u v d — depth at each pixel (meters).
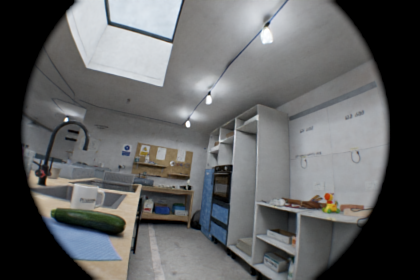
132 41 2.406
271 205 1.606
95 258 0.239
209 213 2.896
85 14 1.577
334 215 1.091
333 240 1.320
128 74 2.266
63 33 1.449
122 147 3.721
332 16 1.046
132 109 3.417
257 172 1.938
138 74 2.320
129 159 3.715
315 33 1.244
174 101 2.841
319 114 1.875
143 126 4.010
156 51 2.513
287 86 2.046
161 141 4.080
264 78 1.957
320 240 1.284
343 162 1.495
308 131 1.985
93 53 2.144
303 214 1.231
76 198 0.453
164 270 1.599
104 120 3.711
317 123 1.881
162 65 2.491
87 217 0.359
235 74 1.953
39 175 0.687
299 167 2.005
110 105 3.321
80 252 0.241
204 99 2.650
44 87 2.707
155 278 1.416
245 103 2.627
